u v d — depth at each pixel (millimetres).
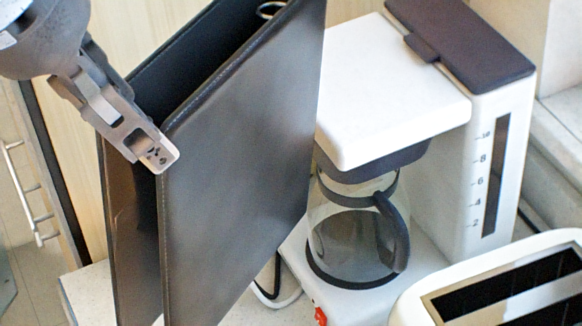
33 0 521
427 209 1156
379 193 1055
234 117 719
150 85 701
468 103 945
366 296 1143
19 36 530
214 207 757
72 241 1289
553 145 1131
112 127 568
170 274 739
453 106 942
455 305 966
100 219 1248
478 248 1128
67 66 559
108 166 696
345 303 1140
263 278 1237
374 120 941
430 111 940
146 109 711
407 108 947
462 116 951
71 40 550
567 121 1135
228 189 767
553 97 1167
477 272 957
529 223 1230
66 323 2350
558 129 1128
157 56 693
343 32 1041
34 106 1132
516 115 986
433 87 963
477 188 1045
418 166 1133
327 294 1152
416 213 1193
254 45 704
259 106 753
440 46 987
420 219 1189
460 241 1109
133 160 592
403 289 1143
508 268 954
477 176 1030
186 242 736
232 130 726
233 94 701
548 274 984
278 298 1212
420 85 968
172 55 711
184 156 671
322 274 1169
